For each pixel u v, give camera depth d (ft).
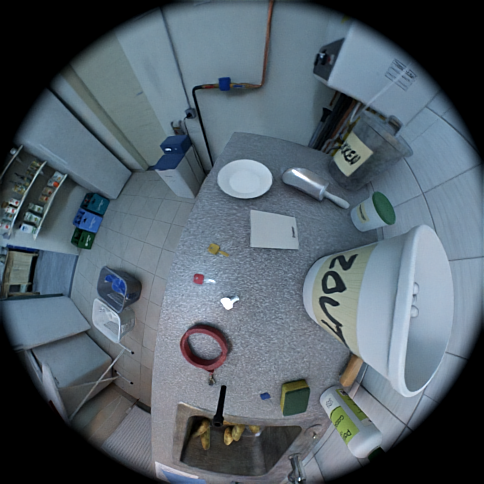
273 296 0.745
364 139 0.511
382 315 0.187
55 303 2.039
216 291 0.752
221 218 0.877
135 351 2.802
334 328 0.389
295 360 0.620
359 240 0.844
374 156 0.530
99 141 2.530
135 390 2.233
